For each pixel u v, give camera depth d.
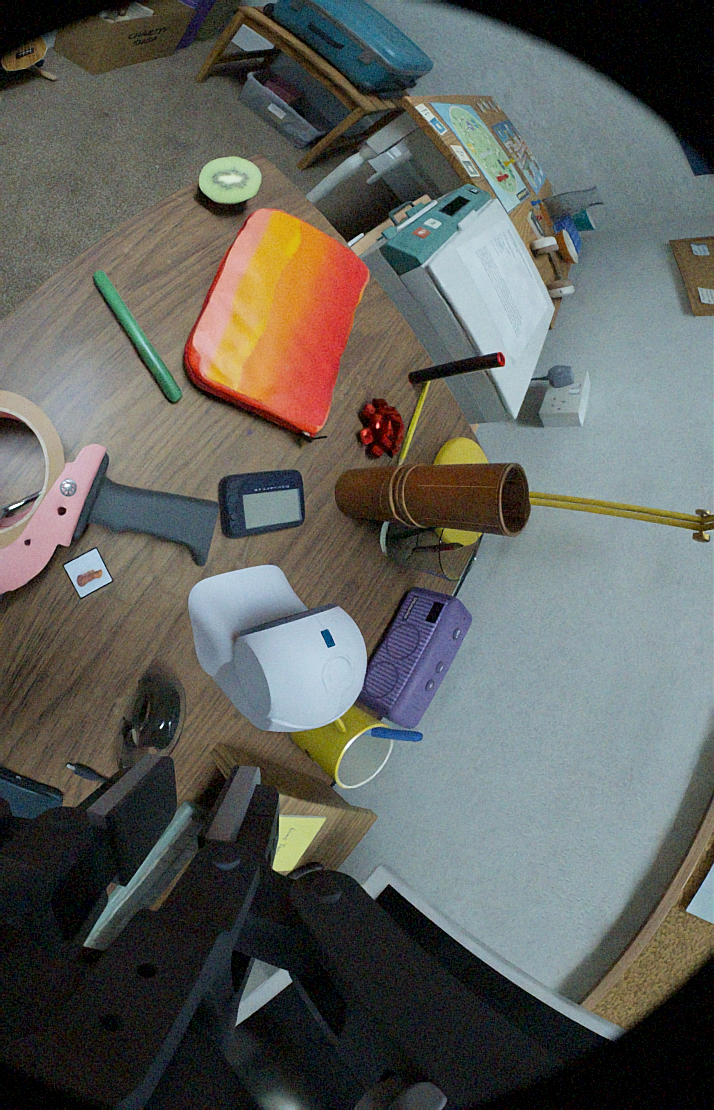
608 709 0.319
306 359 0.317
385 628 0.474
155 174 0.771
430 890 0.326
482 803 0.361
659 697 0.279
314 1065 0.131
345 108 0.907
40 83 0.415
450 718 0.461
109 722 0.308
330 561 0.410
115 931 0.304
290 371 0.311
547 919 0.221
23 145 0.518
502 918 0.252
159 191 0.797
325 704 0.238
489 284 0.455
